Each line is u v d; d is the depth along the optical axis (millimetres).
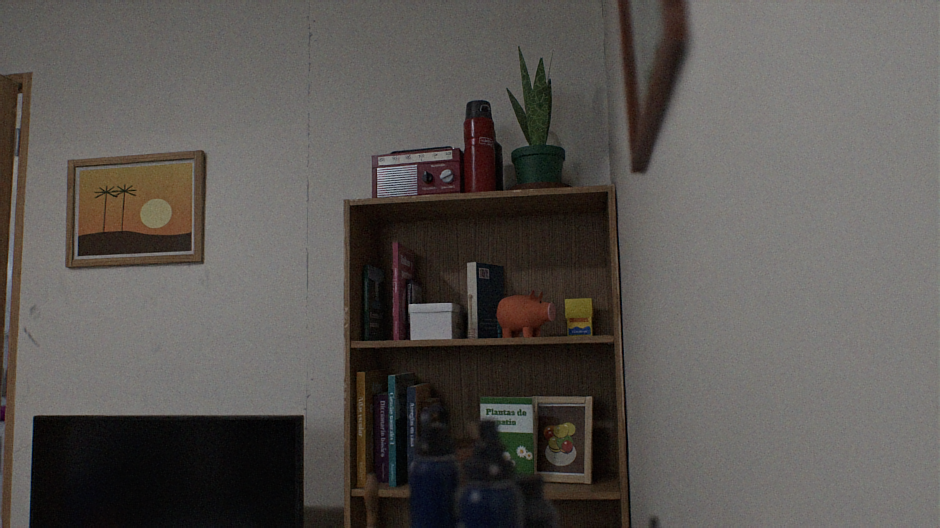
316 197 2094
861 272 227
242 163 2145
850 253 236
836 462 257
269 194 2120
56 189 2241
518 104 1935
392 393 1759
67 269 2203
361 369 1829
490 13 2070
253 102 2162
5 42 2335
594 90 1995
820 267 267
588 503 1868
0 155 2212
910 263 193
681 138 610
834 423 258
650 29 734
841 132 240
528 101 1855
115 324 2155
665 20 549
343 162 2093
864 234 224
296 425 1690
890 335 207
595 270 1932
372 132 2089
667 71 610
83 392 2148
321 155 2107
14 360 2198
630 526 1634
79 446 1774
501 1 2069
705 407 540
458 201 1767
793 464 311
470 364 1959
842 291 245
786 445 322
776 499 342
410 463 1763
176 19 2238
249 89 2169
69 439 1781
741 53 379
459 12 2086
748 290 385
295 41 2162
